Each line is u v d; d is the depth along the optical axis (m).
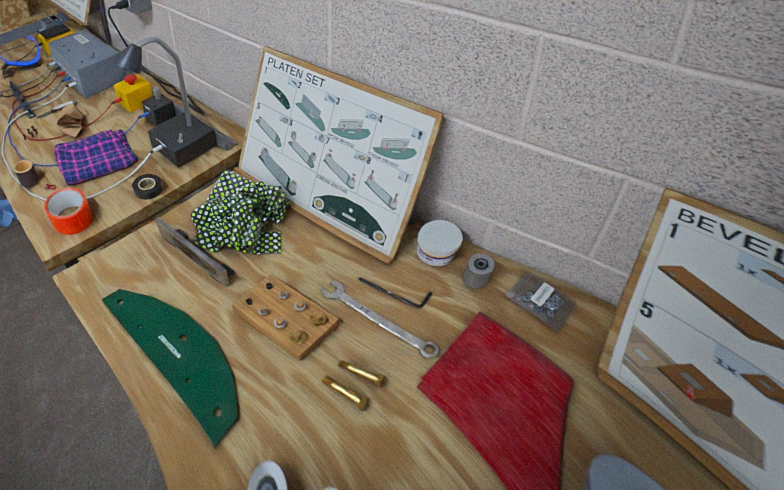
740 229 0.445
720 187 0.466
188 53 1.344
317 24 0.931
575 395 0.498
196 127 1.147
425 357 0.567
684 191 0.495
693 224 0.469
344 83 0.885
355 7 0.848
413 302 0.678
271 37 1.047
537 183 0.670
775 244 0.431
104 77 1.424
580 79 0.581
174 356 0.581
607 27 0.535
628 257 0.572
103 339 0.606
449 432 0.470
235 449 0.464
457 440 0.463
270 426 0.486
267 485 0.407
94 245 0.853
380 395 0.518
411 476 0.438
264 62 1.028
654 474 0.453
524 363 0.526
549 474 0.439
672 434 0.470
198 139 1.103
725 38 0.426
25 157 1.084
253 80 1.148
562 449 0.458
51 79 1.500
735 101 0.434
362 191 0.834
